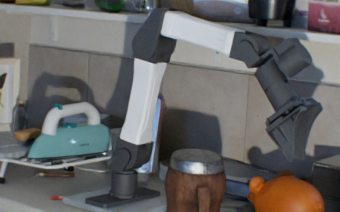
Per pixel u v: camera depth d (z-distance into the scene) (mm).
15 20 2929
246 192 2235
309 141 2331
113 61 2750
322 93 2295
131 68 2706
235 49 1918
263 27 2140
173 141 2624
